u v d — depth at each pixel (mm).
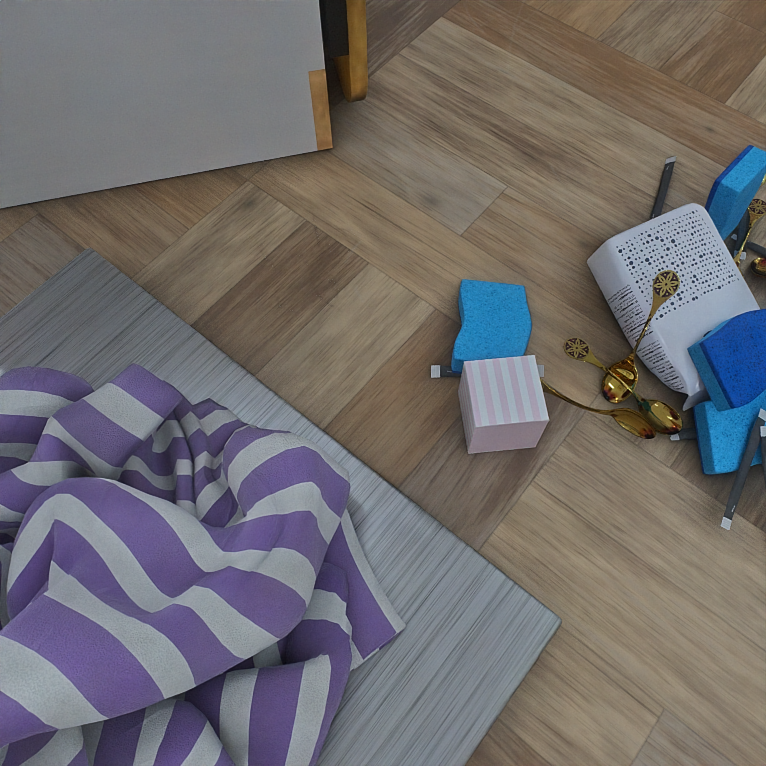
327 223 786
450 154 831
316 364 708
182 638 421
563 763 551
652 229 666
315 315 733
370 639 519
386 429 676
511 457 663
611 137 842
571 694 573
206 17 653
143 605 447
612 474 656
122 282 685
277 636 457
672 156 828
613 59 901
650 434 659
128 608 440
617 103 867
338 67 835
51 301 675
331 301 741
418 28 928
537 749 555
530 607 549
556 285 749
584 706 569
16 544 493
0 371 642
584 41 916
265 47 695
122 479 545
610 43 914
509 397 619
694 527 633
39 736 403
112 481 496
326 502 517
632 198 801
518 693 573
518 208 795
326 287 748
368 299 742
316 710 466
